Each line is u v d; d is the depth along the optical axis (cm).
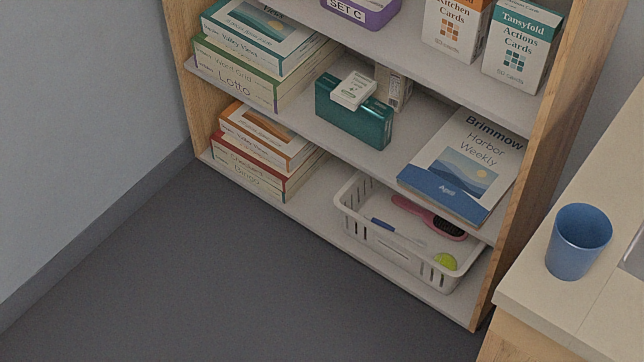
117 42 181.7
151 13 186.6
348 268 211.2
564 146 157.5
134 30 184.6
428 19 140.0
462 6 132.5
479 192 164.1
